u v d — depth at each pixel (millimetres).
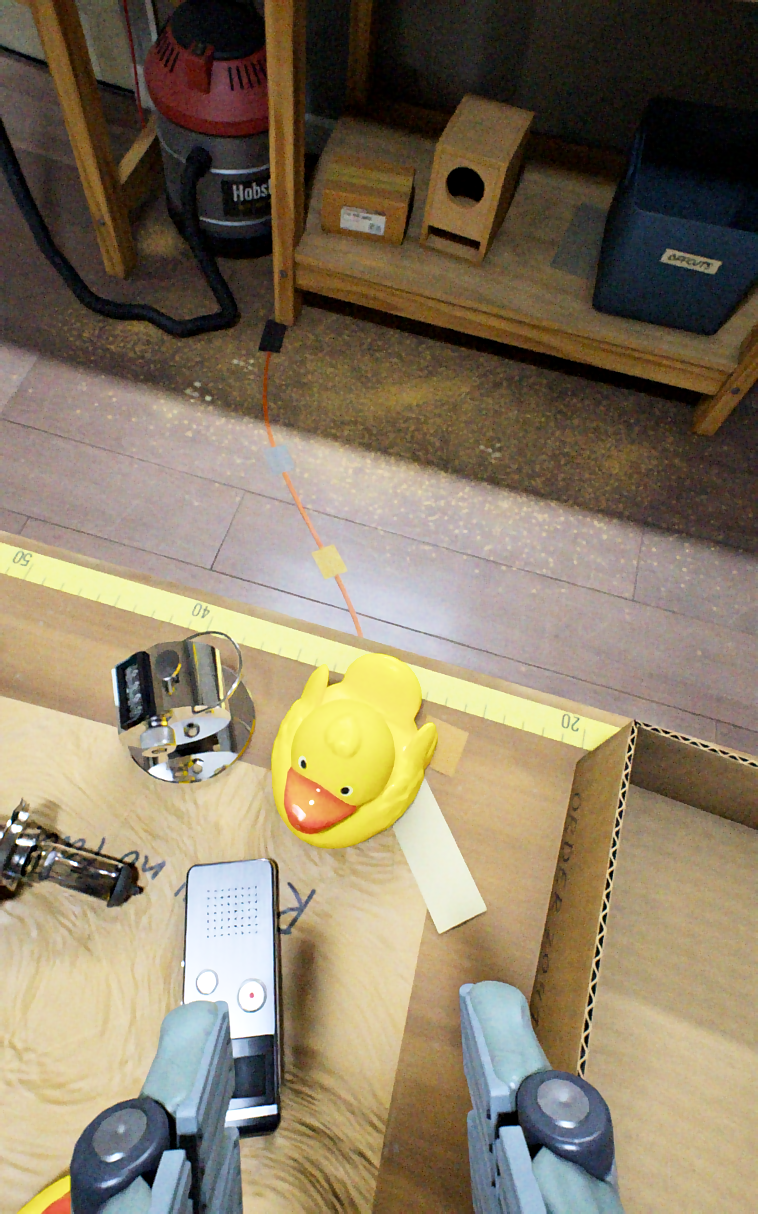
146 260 1733
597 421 1608
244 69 1430
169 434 1510
